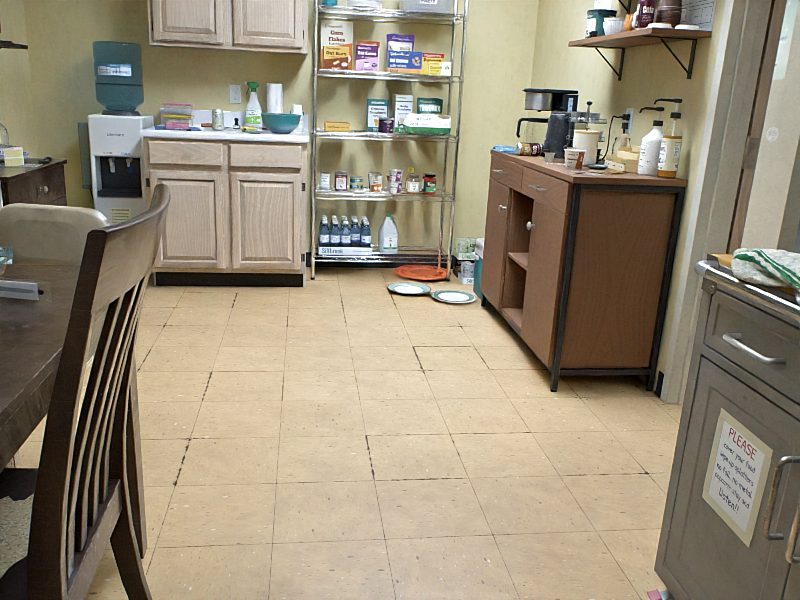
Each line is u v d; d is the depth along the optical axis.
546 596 1.750
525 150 3.517
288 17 4.099
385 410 2.728
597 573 1.844
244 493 2.128
